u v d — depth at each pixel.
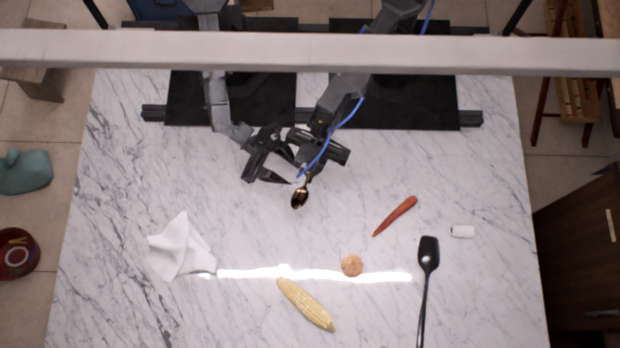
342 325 1.218
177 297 1.241
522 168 1.360
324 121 1.016
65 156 2.193
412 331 1.213
